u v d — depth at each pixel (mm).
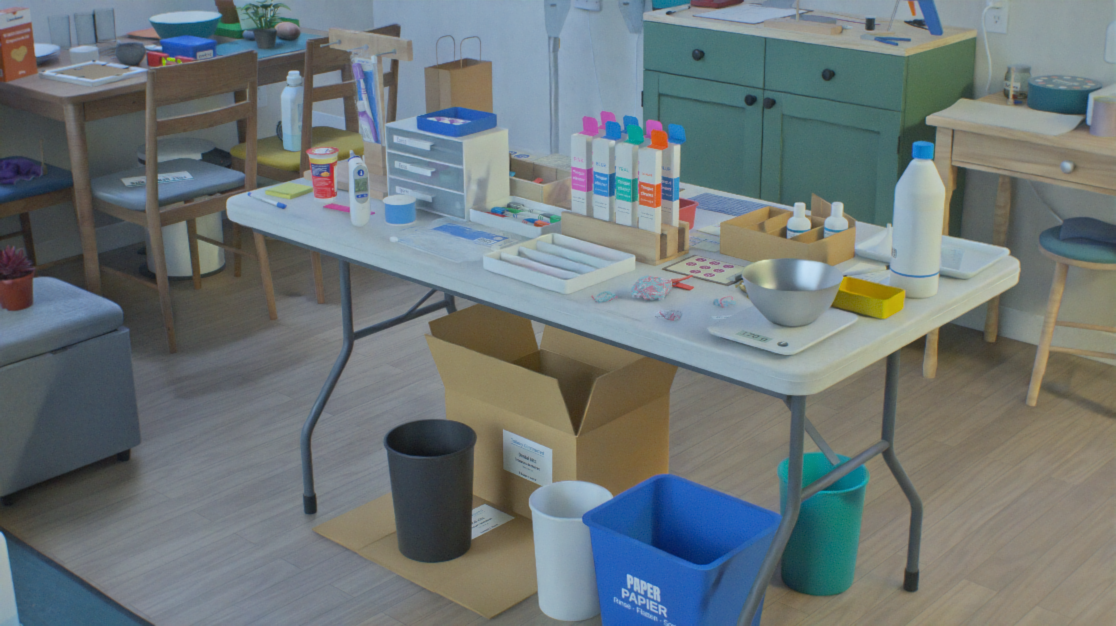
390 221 3100
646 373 3335
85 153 4398
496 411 3416
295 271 5130
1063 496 3529
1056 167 3774
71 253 5259
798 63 4244
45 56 4692
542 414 3294
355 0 5961
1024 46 4215
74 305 3619
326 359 4384
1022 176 3848
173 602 3133
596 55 5303
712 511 2998
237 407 4069
